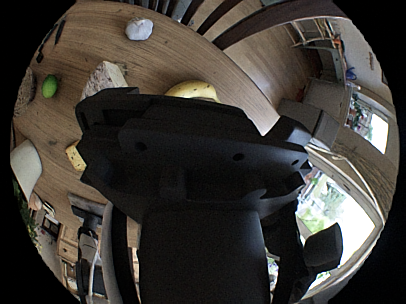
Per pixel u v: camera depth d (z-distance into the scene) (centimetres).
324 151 100.3
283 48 93.0
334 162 89.8
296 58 104.8
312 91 128.0
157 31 15.2
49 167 14.8
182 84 20.9
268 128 38.7
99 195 27.7
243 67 95.5
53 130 13.1
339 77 65.5
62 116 13.8
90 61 12.2
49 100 9.1
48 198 16.0
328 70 90.1
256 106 32.5
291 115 114.8
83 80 13.5
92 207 26.6
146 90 21.3
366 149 44.8
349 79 60.8
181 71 21.8
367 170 36.1
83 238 14.8
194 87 21.6
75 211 23.0
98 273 6.2
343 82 64.2
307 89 140.6
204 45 20.0
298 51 99.2
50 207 16.1
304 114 99.0
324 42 54.4
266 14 7.8
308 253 7.1
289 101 117.7
